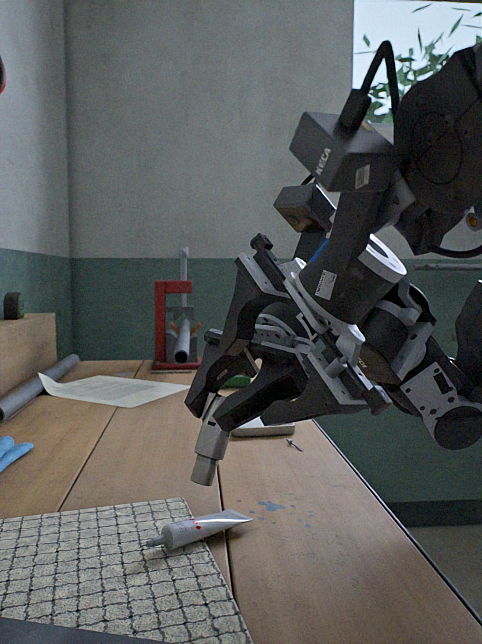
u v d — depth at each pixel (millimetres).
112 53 2082
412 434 2320
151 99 2109
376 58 249
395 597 407
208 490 608
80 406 997
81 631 357
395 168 275
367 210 305
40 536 491
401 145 277
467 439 570
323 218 464
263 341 443
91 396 1077
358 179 267
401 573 439
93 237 2135
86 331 2164
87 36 2069
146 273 2165
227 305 2204
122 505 558
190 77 2115
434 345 551
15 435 816
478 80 211
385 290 356
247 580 429
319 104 2167
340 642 357
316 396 366
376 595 409
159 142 2126
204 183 2154
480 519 2381
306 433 828
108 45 2079
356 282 347
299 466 685
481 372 553
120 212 2136
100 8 2065
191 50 2107
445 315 2287
